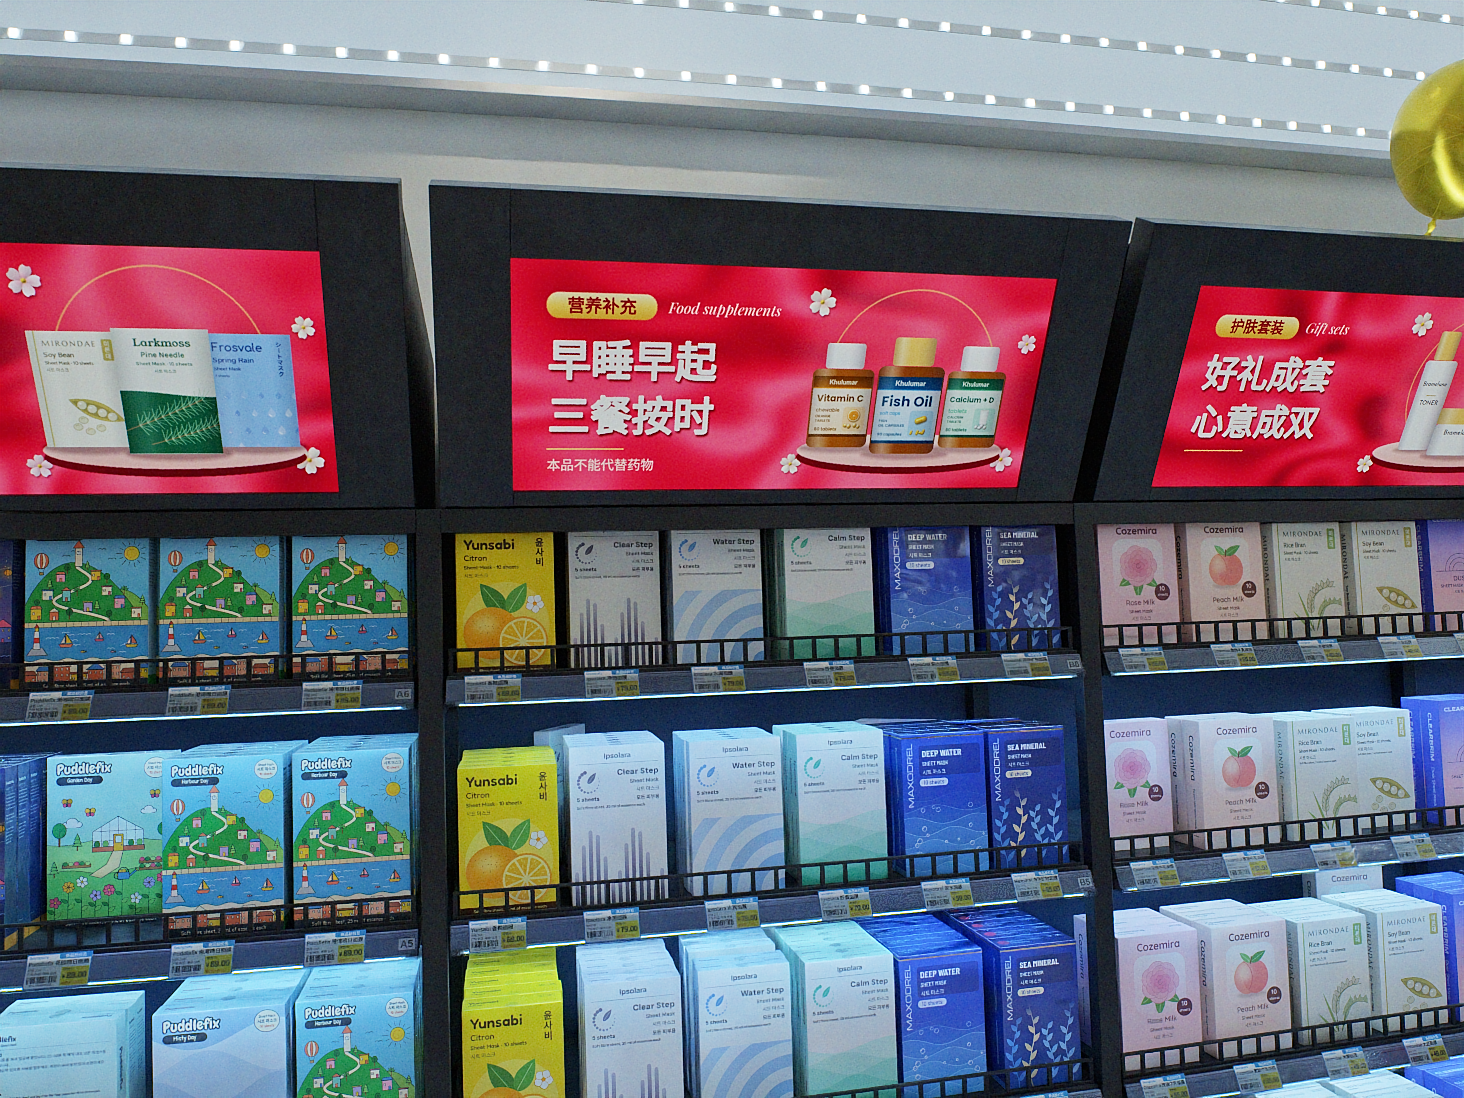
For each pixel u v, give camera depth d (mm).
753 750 1422
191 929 1266
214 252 1166
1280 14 2160
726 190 1888
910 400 1407
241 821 1287
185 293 1178
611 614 1454
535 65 1826
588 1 1858
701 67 1891
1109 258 1371
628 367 1313
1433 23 2242
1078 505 1519
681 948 1522
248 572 1309
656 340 1306
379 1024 1301
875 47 1964
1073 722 1925
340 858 1305
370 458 1293
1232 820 1566
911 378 1394
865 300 1337
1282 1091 1677
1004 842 1492
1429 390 1566
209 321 1195
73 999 1308
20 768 1276
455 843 1661
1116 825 1574
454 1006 1642
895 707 1858
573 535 1451
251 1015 1270
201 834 1276
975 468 1470
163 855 1266
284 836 1304
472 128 1803
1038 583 1526
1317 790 1597
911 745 1470
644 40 1873
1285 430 1545
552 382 1303
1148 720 1601
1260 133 2126
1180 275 1401
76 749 1587
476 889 1335
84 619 1270
